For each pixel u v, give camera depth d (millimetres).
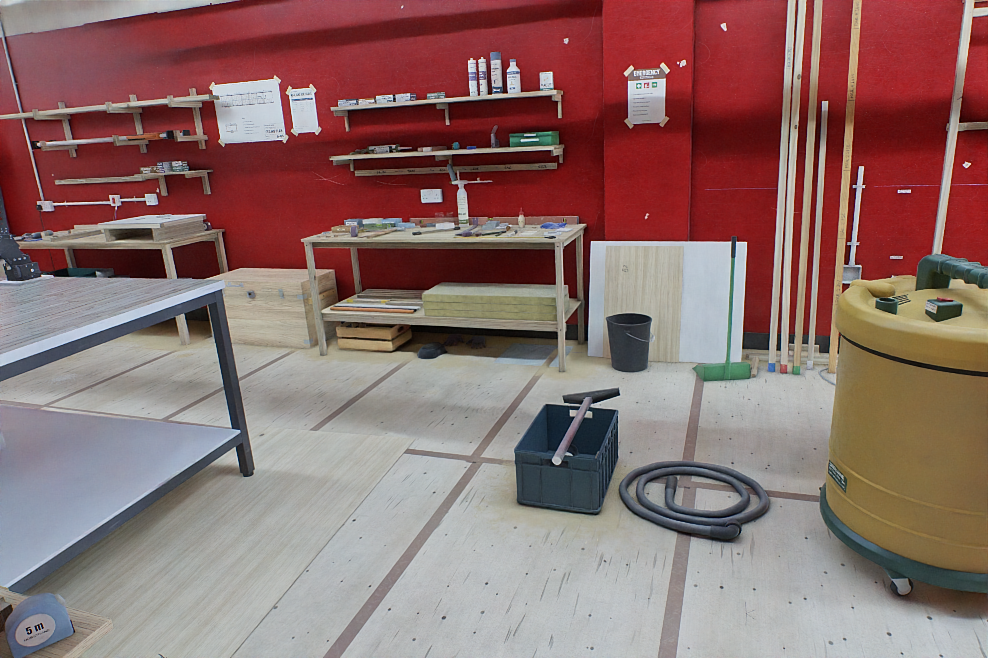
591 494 2425
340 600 2074
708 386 3580
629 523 2392
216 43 4714
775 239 3632
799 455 2799
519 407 3448
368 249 4807
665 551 2224
